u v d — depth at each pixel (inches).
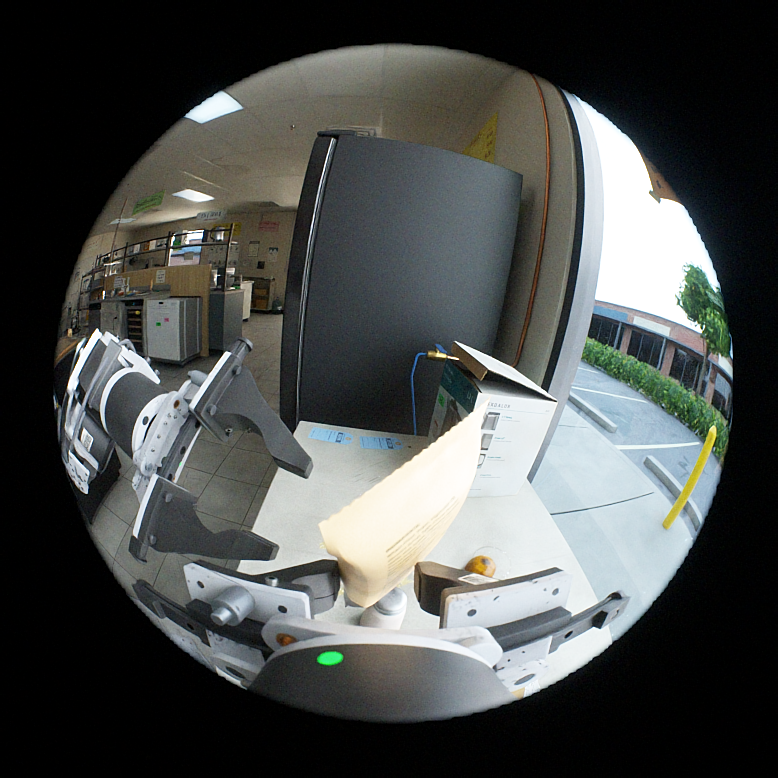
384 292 35.03
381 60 29.35
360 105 58.78
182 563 32.79
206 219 177.84
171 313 98.37
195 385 6.07
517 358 35.76
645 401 240.65
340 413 40.72
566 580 2.41
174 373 104.47
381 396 40.11
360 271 33.88
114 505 33.94
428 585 4.08
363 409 40.68
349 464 26.16
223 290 122.50
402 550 3.44
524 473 23.79
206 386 5.38
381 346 37.55
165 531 3.81
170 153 58.43
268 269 267.11
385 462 27.47
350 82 42.87
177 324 100.88
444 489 3.82
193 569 2.22
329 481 23.35
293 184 155.21
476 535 19.63
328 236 31.95
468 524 20.76
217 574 2.33
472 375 26.39
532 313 33.66
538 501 24.07
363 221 31.54
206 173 107.43
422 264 33.96
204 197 160.32
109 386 4.39
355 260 33.33
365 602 4.88
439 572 4.25
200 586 2.15
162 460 5.17
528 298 34.82
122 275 105.65
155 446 4.60
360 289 34.71
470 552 17.93
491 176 29.54
